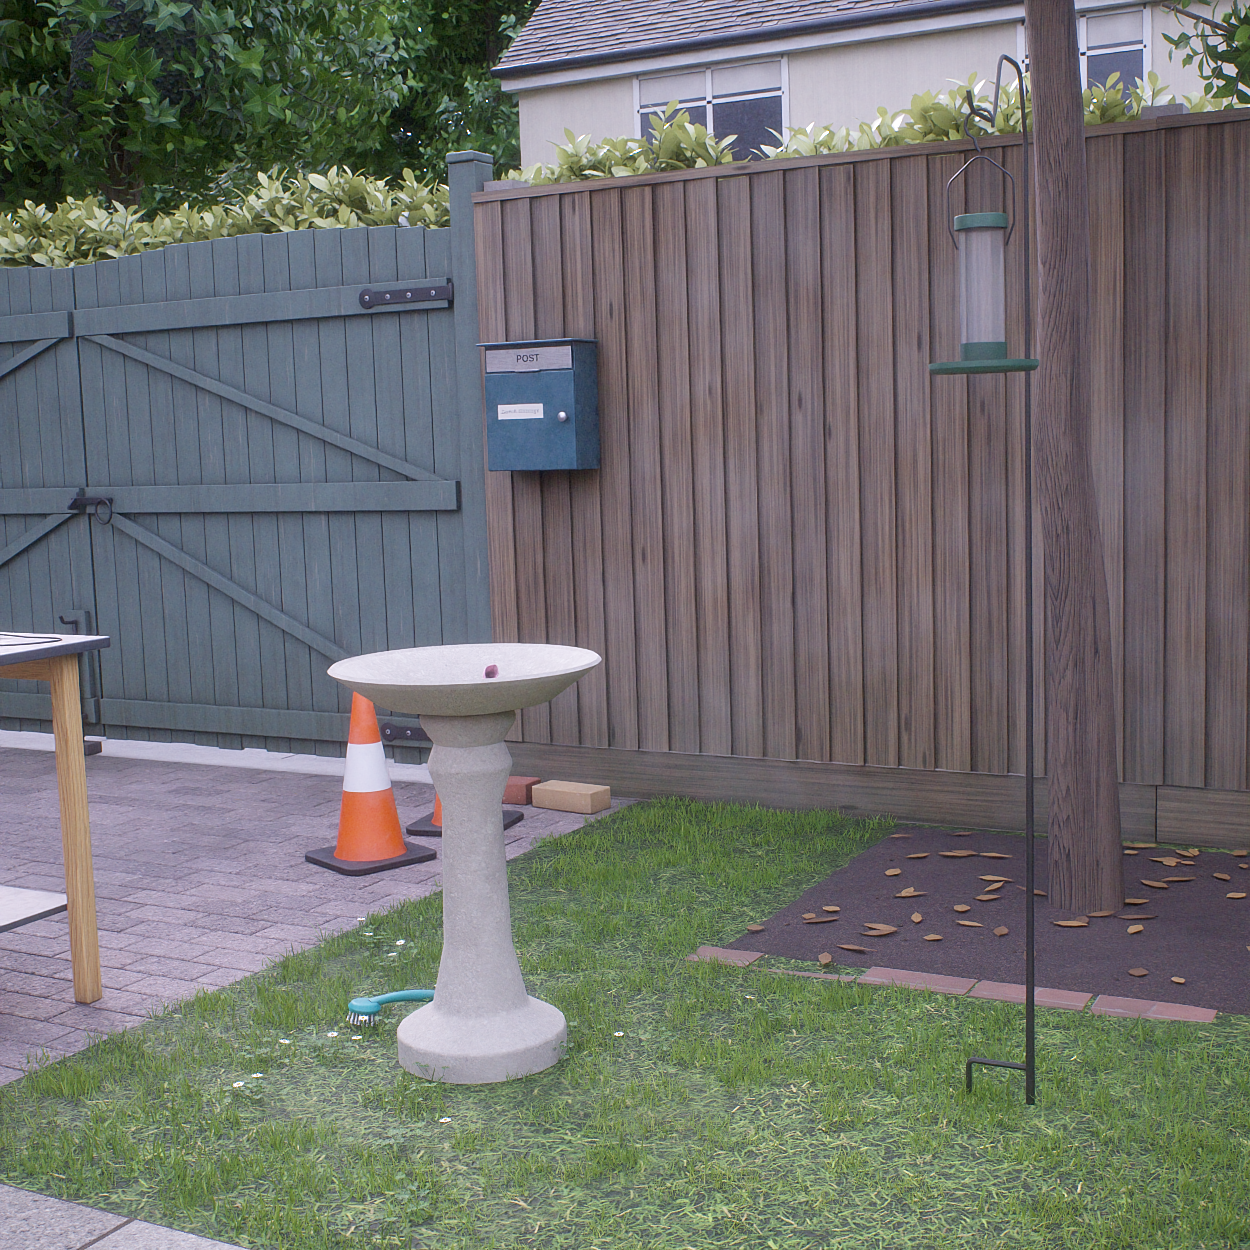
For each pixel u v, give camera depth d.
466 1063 2.829
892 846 4.307
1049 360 3.564
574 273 4.856
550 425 4.781
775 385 4.602
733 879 4.062
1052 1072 2.796
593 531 4.923
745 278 4.605
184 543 5.738
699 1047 2.913
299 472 5.470
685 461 4.755
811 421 4.565
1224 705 4.148
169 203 30.268
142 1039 3.086
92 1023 3.193
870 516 4.524
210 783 5.423
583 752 5.040
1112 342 4.167
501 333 4.988
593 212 4.808
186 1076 2.810
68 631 6.047
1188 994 3.130
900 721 4.556
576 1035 2.957
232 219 13.393
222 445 5.608
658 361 4.769
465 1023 2.880
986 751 4.448
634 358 4.799
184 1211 2.388
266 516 5.555
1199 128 4.011
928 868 4.074
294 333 5.412
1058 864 3.691
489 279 4.990
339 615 5.462
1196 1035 2.912
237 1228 2.332
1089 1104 2.619
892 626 4.525
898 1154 2.503
